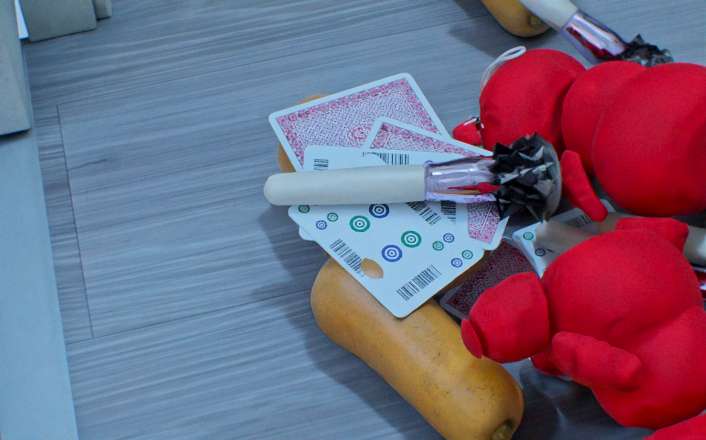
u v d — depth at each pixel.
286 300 0.777
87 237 0.815
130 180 0.844
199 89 0.894
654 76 0.724
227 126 0.871
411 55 0.905
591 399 0.723
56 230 0.820
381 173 0.725
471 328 0.636
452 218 0.737
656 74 0.725
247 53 0.915
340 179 0.724
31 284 0.790
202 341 0.761
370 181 0.723
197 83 0.898
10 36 0.853
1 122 0.856
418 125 0.774
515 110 0.766
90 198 0.836
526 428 0.714
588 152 0.748
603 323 0.624
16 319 0.774
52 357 0.755
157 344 0.761
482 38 0.913
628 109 0.714
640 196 0.712
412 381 0.692
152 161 0.854
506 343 0.631
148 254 0.804
